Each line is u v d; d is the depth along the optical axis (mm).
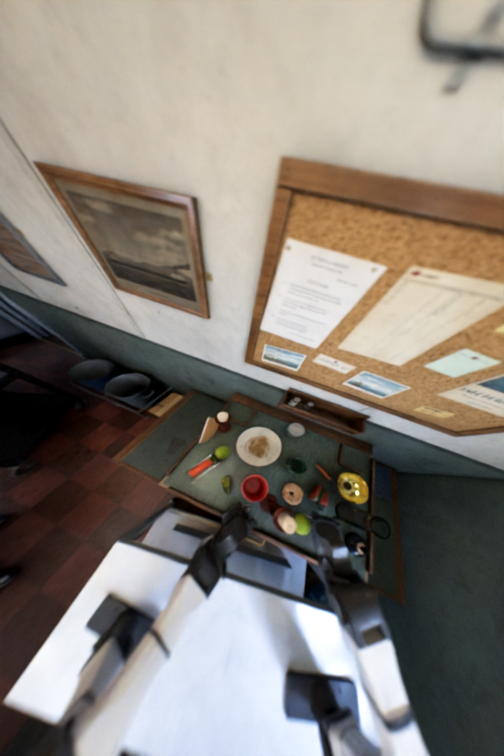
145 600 486
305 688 428
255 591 527
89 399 1548
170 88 215
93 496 1100
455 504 804
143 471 893
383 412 636
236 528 444
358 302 336
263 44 173
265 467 766
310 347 485
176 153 263
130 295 614
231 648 455
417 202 208
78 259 555
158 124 245
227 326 558
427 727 552
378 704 239
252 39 173
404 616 740
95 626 443
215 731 382
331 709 389
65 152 317
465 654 567
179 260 410
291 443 862
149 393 1361
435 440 663
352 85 173
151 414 1538
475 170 186
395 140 189
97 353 1527
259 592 527
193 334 674
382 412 638
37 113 285
